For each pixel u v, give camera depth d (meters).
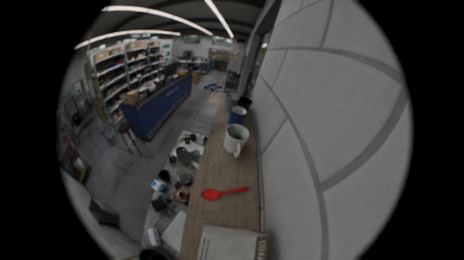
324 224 0.061
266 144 0.356
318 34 0.109
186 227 0.168
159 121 1.869
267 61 0.508
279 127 0.291
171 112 2.332
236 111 0.528
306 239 0.069
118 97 1.524
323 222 0.065
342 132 0.089
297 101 0.215
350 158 0.068
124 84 1.564
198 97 3.397
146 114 1.387
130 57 1.385
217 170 0.326
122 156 1.193
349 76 0.069
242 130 0.392
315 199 0.102
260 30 1.551
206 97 3.508
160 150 1.643
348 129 0.079
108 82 0.950
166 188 0.557
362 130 0.055
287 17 0.234
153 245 0.189
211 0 0.955
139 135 1.548
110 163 0.940
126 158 1.216
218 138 0.432
